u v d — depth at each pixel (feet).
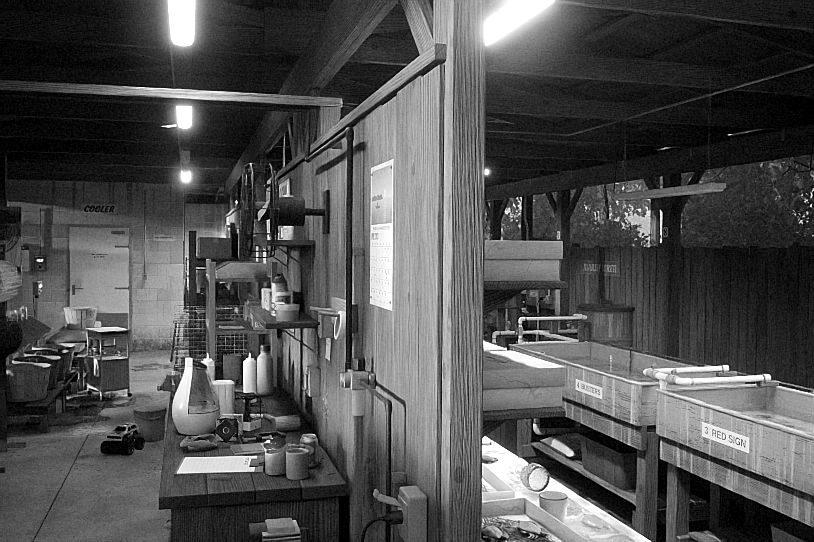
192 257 23.987
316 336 11.520
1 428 21.026
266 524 7.550
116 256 41.219
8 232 28.642
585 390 16.296
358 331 8.785
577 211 60.080
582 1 10.795
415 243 6.593
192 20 10.607
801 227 29.123
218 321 17.419
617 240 48.055
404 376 6.924
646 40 19.714
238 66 17.830
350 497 9.233
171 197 42.039
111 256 41.152
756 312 26.186
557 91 24.590
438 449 6.063
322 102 11.325
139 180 41.365
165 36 13.364
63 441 22.310
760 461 11.267
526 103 19.746
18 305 40.140
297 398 13.659
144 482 18.534
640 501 14.665
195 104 10.962
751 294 26.427
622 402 14.904
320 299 11.286
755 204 30.792
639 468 14.705
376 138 7.966
